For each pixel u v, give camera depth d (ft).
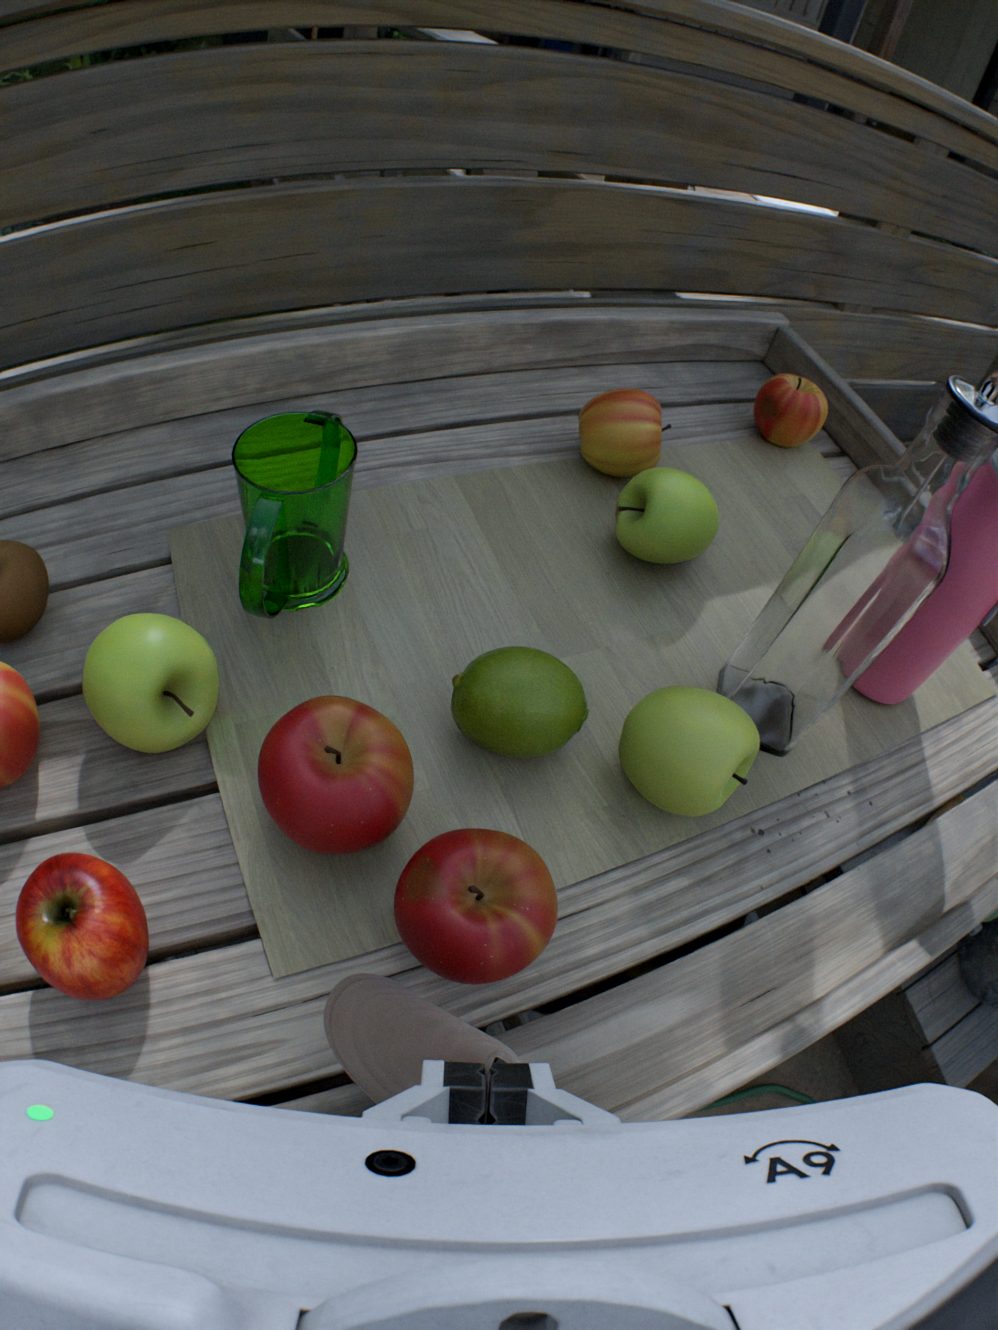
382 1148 0.359
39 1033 0.968
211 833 1.229
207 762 1.301
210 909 1.156
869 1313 0.198
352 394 1.927
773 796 1.454
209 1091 0.989
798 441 2.051
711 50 1.586
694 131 1.828
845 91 1.782
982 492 1.211
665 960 3.077
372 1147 0.359
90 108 1.195
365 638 1.498
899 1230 0.263
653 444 1.753
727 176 2.005
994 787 1.572
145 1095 0.373
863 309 2.751
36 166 1.246
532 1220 0.298
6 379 1.682
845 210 2.245
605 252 2.145
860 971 1.245
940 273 2.676
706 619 1.682
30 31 0.955
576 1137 0.382
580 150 1.796
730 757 1.225
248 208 1.613
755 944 1.278
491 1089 0.502
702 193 2.094
